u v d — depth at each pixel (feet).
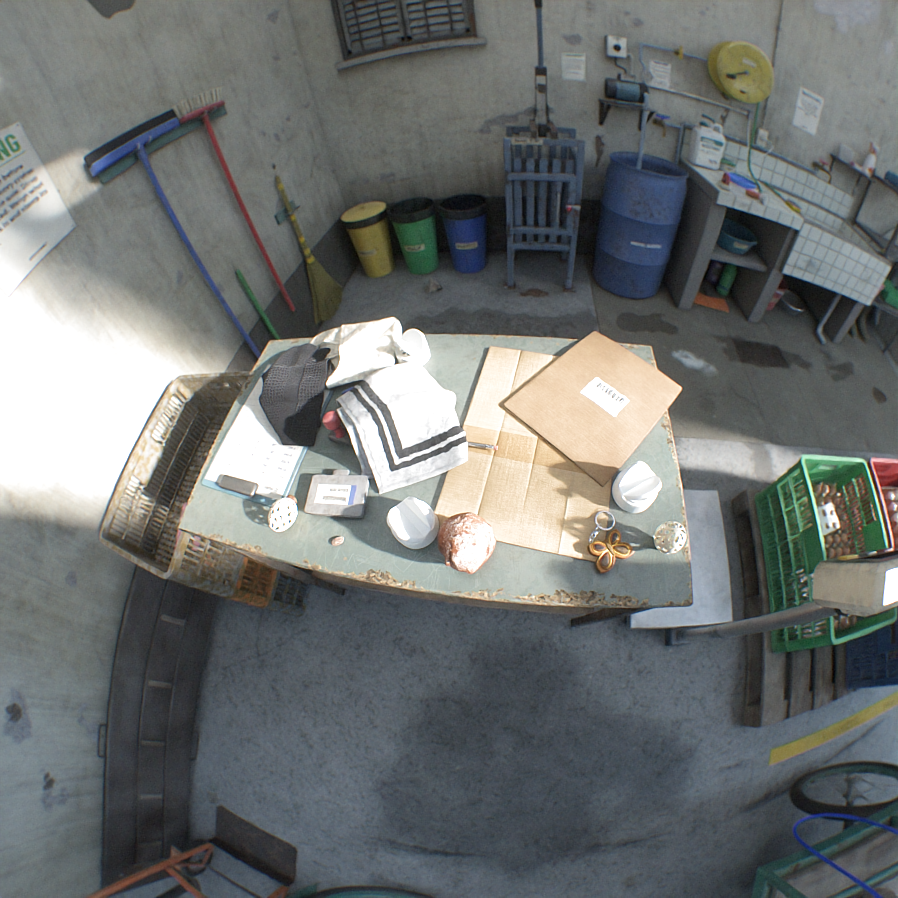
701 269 5.168
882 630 1.659
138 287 2.664
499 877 1.853
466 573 1.512
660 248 5.236
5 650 0.883
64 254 1.605
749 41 2.136
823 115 2.497
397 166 6.045
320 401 2.105
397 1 2.947
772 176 4.244
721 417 4.629
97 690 1.798
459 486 1.732
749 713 2.357
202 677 3.297
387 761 2.805
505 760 2.744
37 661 1.191
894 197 2.701
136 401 2.891
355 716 3.106
